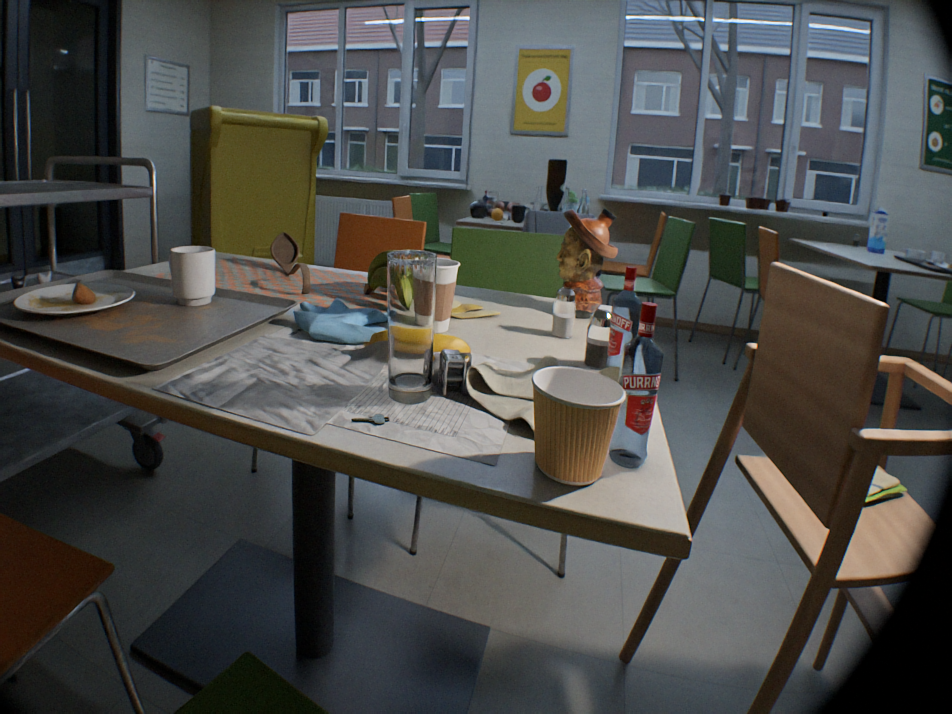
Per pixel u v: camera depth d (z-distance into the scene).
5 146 3.225
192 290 0.921
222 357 0.714
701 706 0.952
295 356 0.735
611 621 1.199
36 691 0.861
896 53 3.006
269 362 0.707
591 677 1.044
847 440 0.556
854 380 0.557
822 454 0.605
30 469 1.605
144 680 0.956
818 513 0.593
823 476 0.596
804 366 0.675
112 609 1.121
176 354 0.700
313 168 3.614
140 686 0.941
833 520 0.548
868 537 0.631
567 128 3.882
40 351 0.680
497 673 1.056
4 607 0.565
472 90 4.178
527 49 3.903
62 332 0.745
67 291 0.927
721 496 1.723
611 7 3.658
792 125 3.391
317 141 3.496
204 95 4.936
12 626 0.541
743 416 0.853
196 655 1.019
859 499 0.524
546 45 3.845
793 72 3.351
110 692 0.912
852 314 0.574
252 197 3.419
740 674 1.020
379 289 1.171
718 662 1.061
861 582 0.555
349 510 1.547
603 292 3.976
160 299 0.961
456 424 0.569
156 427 1.982
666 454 0.525
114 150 4.037
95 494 1.534
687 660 1.074
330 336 0.798
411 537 1.487
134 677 0.958
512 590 1.301
